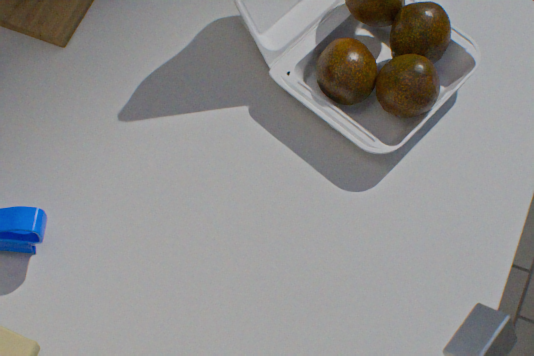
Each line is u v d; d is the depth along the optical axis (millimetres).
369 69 1151
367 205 1142
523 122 1196
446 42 1164
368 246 1118
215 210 1139
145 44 1250
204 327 1071
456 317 1077
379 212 1138
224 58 1240
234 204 1143
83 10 1262
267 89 1218
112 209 1139
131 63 1236
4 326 1070
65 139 1184
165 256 1111
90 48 1247
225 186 1154
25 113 1201
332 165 1167
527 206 1142
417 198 1147
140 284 1095
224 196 1148
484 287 1094
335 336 1067
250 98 1211
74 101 1209
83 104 1207
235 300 1087
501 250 1115
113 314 1078
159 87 1219
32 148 1178
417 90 1113
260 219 1134
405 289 1093
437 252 1114
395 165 1167
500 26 1266
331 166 1167
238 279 1098
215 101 1209
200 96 1213
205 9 1277
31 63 1237
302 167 1166
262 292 1091
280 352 1058
